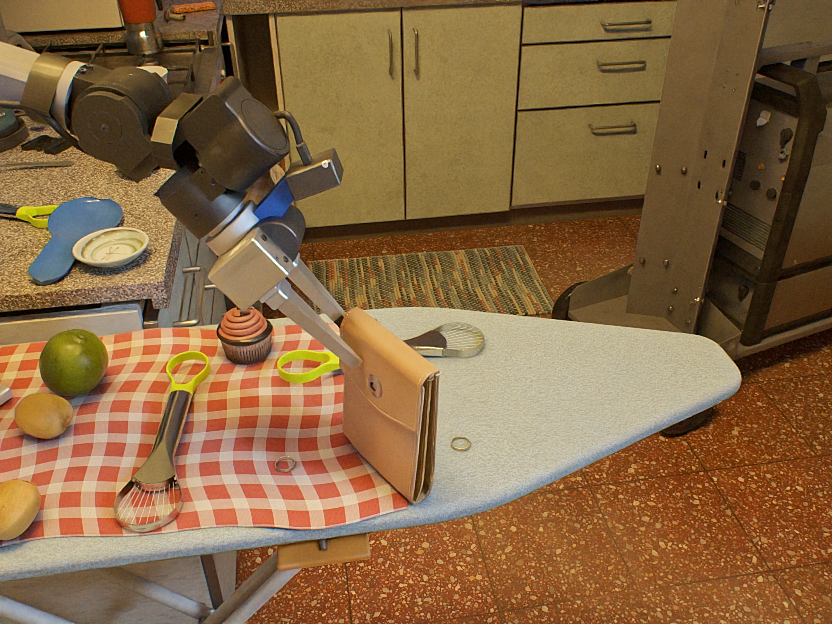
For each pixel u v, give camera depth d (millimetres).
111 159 611
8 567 683
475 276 2723
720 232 2188
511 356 927
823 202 1972
